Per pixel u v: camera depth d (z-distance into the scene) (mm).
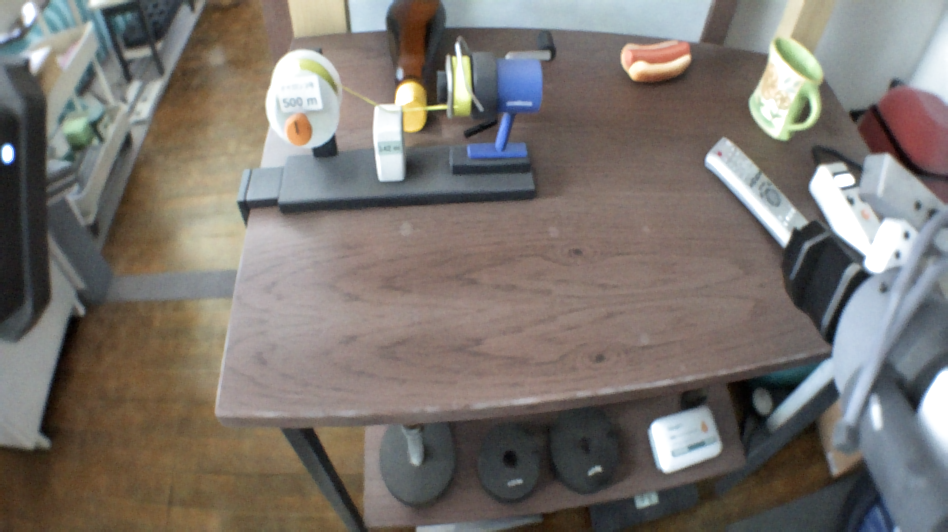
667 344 428
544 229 489
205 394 1115
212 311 1237
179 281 1278
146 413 1069
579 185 523
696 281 466
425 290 446
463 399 394
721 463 928
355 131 549
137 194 1441
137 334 1179
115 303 1222
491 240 478
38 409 949
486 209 498
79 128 1372
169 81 1761
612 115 589
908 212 229
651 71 601
